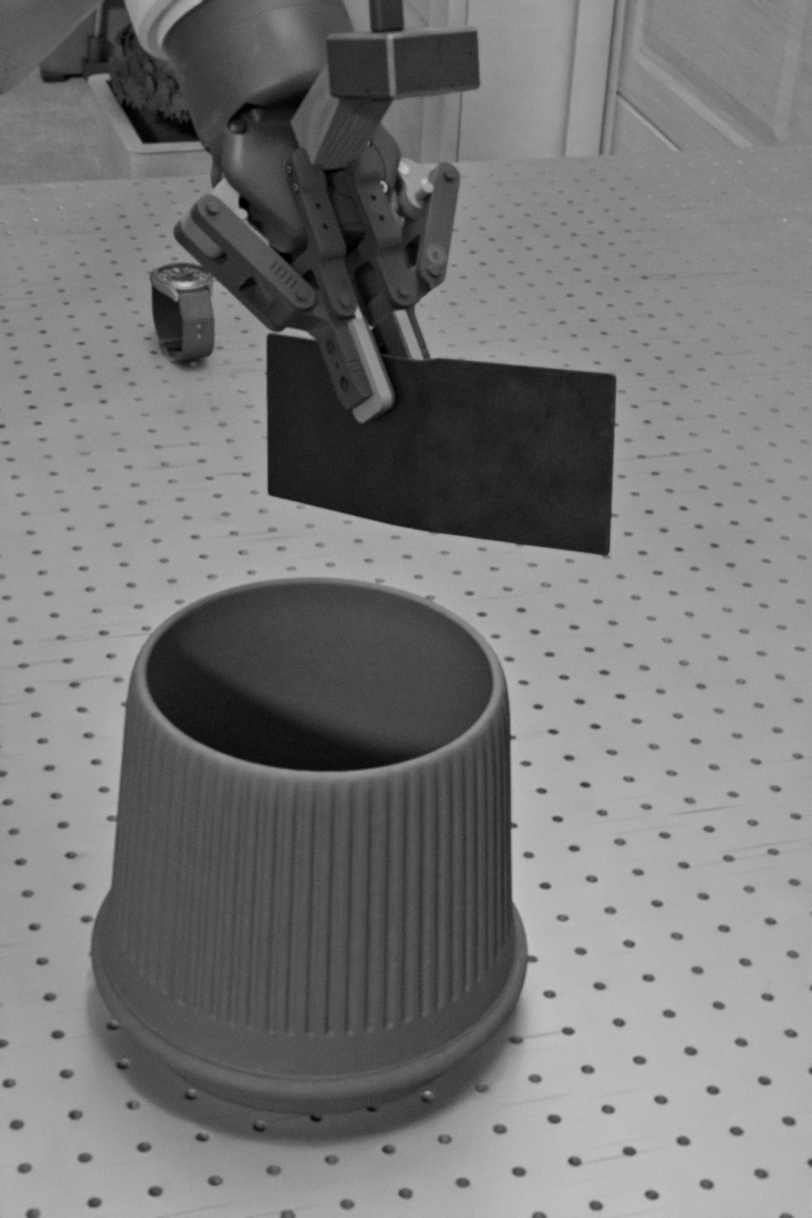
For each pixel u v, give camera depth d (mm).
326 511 1364
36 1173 867
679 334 1639
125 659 1202
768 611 1285
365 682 975
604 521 796
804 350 1625
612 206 1875
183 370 1536
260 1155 882
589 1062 940
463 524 827
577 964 996
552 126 3004
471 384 812
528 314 1657
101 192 1838
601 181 1929
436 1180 875
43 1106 899
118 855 904
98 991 963
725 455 1464
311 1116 905
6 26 919
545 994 981
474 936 889
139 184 1860
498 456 813
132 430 1449
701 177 1953
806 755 1155
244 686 969
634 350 1609
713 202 1897
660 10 2804
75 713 1153
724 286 1728
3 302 1624
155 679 908
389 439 839
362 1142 891
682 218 1858
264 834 829
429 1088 921
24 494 1364
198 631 931
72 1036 937
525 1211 863
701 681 1214
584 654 1232
